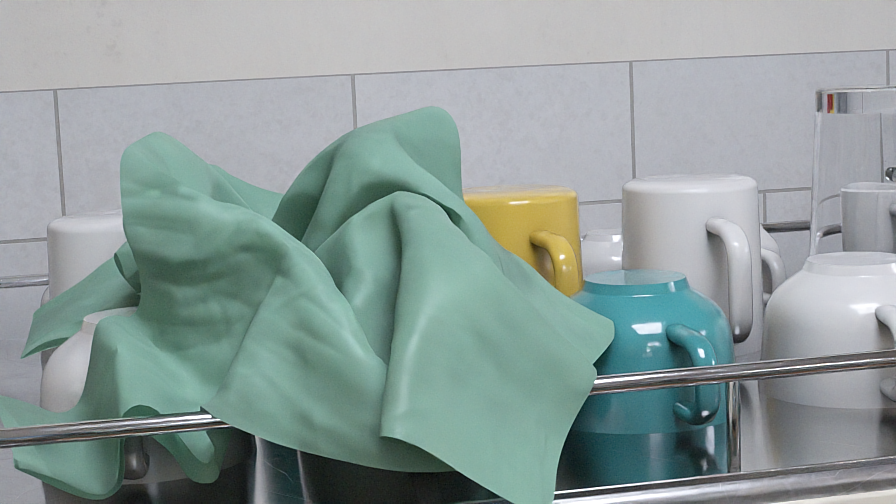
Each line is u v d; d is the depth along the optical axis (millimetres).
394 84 1114
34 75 1063
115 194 1084
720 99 1166
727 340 749
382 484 663
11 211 1071
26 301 1080
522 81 1133
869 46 1185
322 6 1097
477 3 1120
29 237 1075
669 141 1162
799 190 1188
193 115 1088
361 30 1105
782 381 778
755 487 657
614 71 1147
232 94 1092
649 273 774
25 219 1073
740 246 845
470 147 1131
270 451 724
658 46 1151
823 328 761
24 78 1062
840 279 771
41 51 1062
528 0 1127
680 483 653
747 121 1172
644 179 917
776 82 1173
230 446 701
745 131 1173
